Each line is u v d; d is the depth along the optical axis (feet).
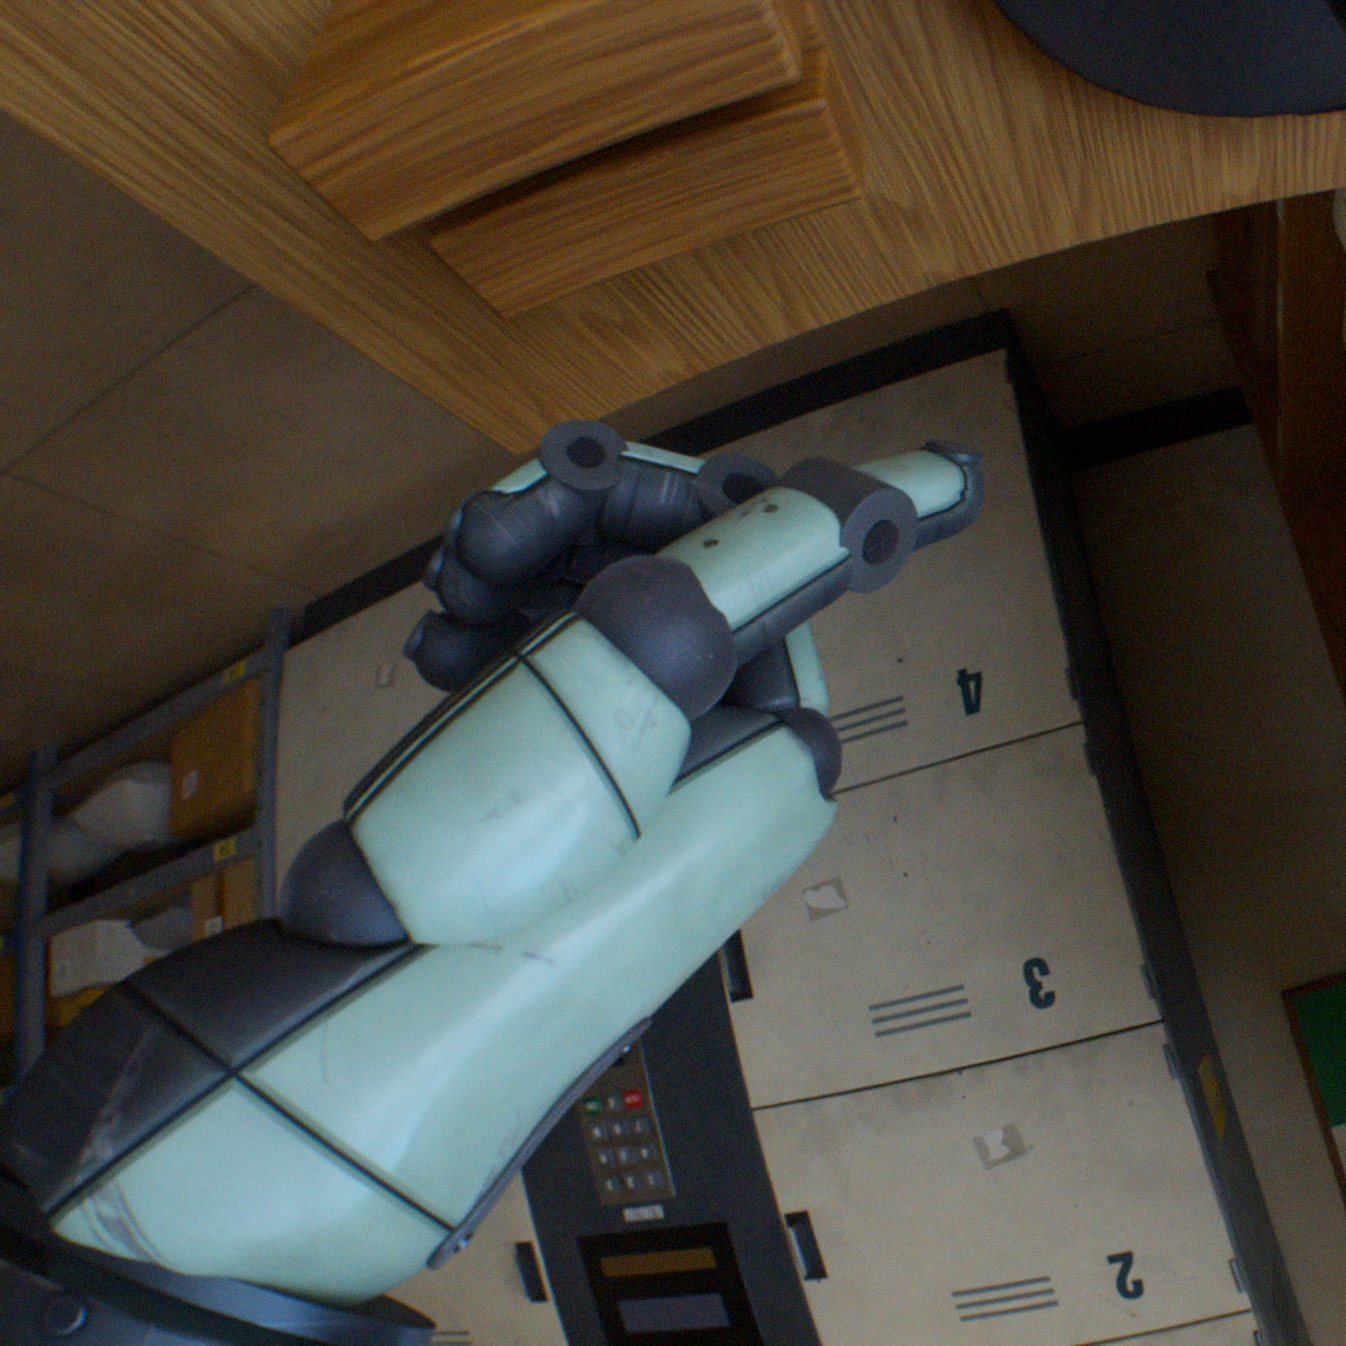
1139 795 4.603
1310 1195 4.495
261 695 3.568
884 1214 3.070
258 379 2.415
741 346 0.866
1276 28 0.644
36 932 3.104
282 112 0.291
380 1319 0.169
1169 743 5.109
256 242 0.443
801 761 0.351
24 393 1.729
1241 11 0.617
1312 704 5.171
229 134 0.359
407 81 0.309
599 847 0.254
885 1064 3.225
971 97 0.674
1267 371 4.298
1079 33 0.603
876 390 3.971
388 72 0.303
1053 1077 3.234
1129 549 5.399
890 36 0.582
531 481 0.311
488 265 0.487
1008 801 3.497
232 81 0.331
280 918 0.184
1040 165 0.782
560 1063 0.240
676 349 0.825
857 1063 3.222
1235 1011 4.748
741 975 3.289
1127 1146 3.173
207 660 3.755
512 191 0.459
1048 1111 3.200
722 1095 3.168
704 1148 3.106
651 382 0.854
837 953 3.330
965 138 0.717
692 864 0.292
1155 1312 3.004
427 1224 0.182
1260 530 5.434
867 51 0.588
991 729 3.568
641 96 0.399
